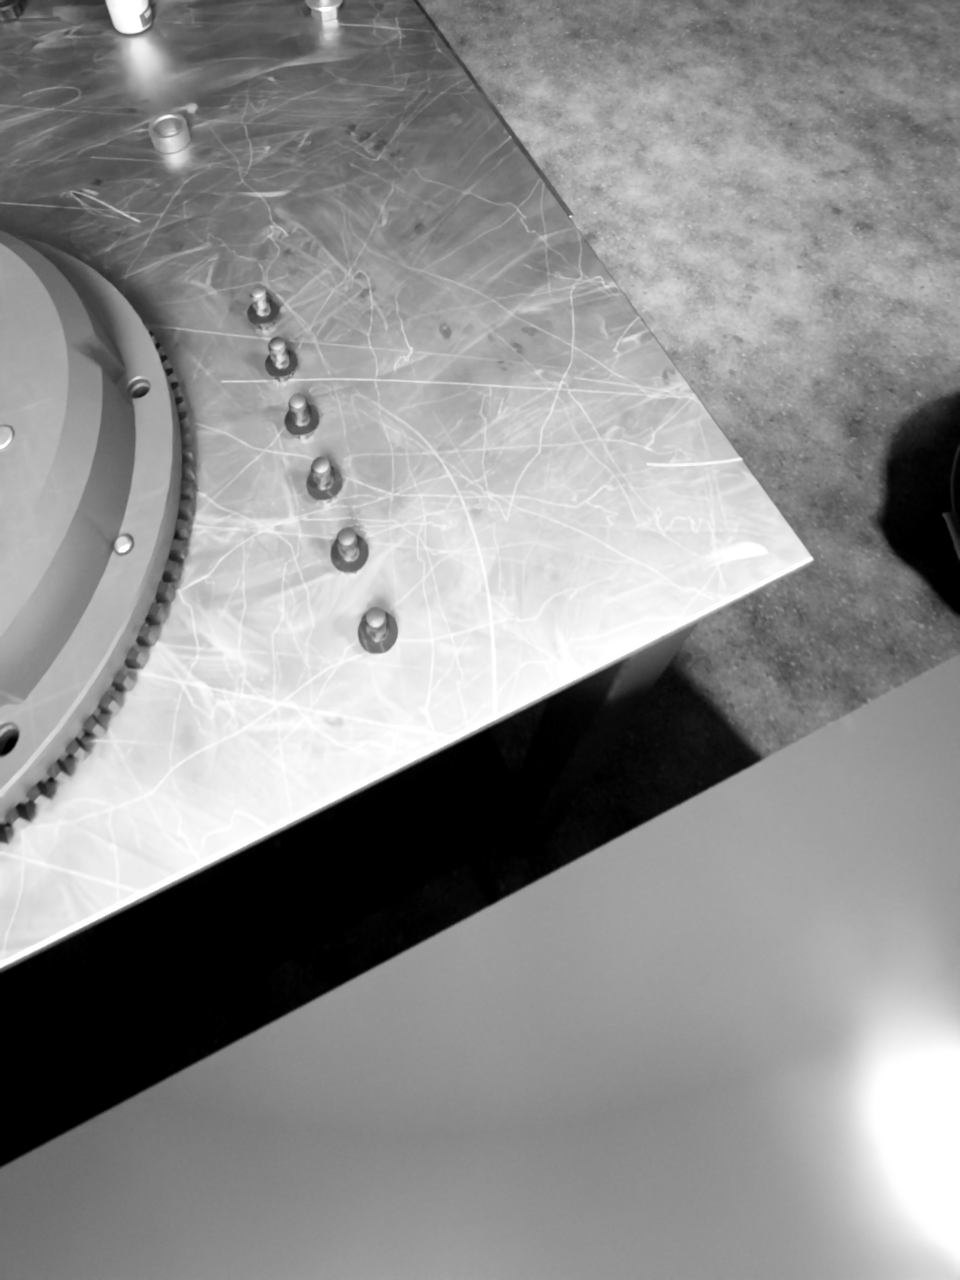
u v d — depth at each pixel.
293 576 0.333
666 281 1.480
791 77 1.837
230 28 0.571
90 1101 0.831
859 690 1.056
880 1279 0.221
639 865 0.278
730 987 0.258
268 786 0.287
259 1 0.591
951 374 1.348
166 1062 0.848
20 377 0.308
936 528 1.187
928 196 1.601
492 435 0.371
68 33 0.570
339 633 0.319
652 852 0.280
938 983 0.258
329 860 0.795
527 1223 0.228
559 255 0.437
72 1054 0.652
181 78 0.537
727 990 0.258
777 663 1.078
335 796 0.285
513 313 0.413
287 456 0.366
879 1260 0.223
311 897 0.777
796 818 0.286
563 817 0.975
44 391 0.304
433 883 0.938
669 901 0.272
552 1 2.039
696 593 0.326
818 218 1.569
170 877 0.271
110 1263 0.225
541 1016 0.255
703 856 0.279
